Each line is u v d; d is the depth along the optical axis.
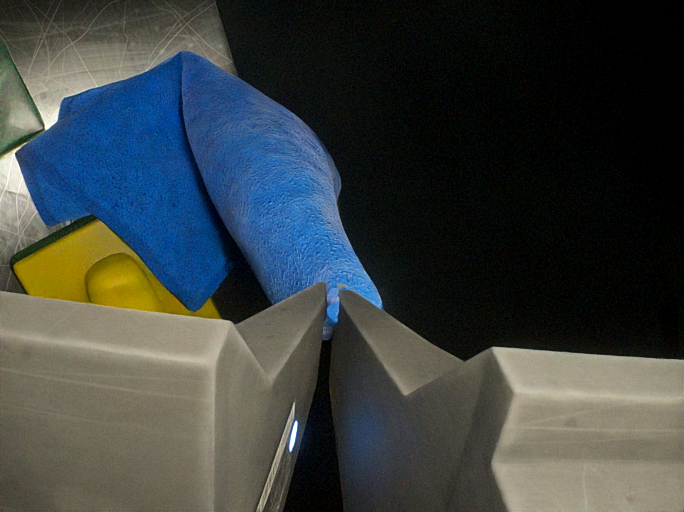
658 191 2.024
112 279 0.178
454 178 1.430
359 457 0.076
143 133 0.205
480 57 1.420
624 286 1.971
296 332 0.076
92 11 0.202
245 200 0.154
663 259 2.121
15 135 0.169
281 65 1.132
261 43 1.101
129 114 0.200
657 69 1.922
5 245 0.198
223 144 0.174
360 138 1.261
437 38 1.336
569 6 1.593
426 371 0.066
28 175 0.195
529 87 1.537
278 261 0.137
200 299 0.222
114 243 0.203
